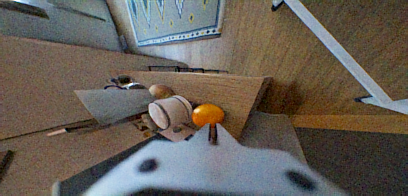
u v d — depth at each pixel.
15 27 1.233
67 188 0.154
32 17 1.289
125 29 1.723
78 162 0.381
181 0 0.928
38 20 1.326
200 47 1.038
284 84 0.761
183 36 1.091
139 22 1.417
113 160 0.396
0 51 0.396
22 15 1.239
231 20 0.776
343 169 0.783
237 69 0.916
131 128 0.617
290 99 0.781
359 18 0.476
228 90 0.187
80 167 0.362
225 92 0.192
